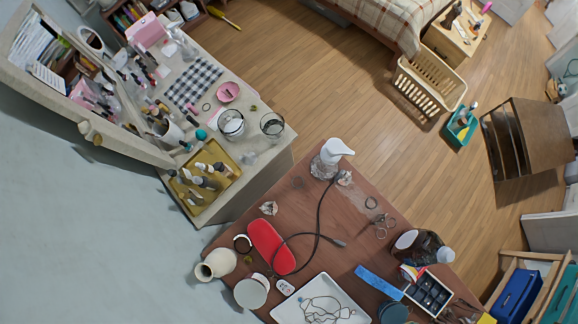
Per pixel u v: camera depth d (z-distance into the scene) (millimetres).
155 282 329
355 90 1573
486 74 1577
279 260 496
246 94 758
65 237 206
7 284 62
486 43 1677
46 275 131
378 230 538
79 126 314
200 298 402
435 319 443
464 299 462
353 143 1481
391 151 1454
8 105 167
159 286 329
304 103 1566
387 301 478
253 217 563
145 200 529
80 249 222
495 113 1312
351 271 518
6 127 154
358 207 555
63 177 275
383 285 438
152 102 740
